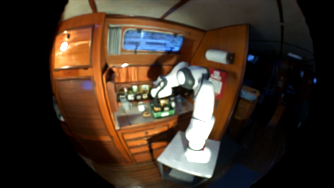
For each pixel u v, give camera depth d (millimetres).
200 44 1165
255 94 1691
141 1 454
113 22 576
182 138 792
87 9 318
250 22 619
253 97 1644
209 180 692
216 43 971
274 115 1624
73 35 324
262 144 1157
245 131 1726
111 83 655
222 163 1002
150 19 715
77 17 304
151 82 1210
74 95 398
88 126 483
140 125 773
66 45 294
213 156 575
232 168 839
